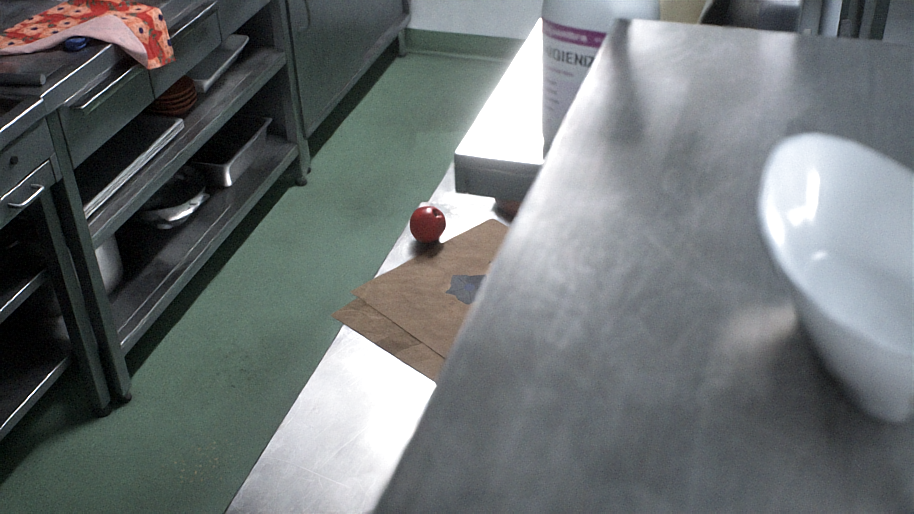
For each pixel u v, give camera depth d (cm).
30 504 261.3
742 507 41.6
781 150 52.6
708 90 70.0
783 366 48.1
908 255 49.4
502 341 50.0
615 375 47.9
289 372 297.9
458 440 44.9
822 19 119.2
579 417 45.8
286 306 322.2
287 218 361.3
